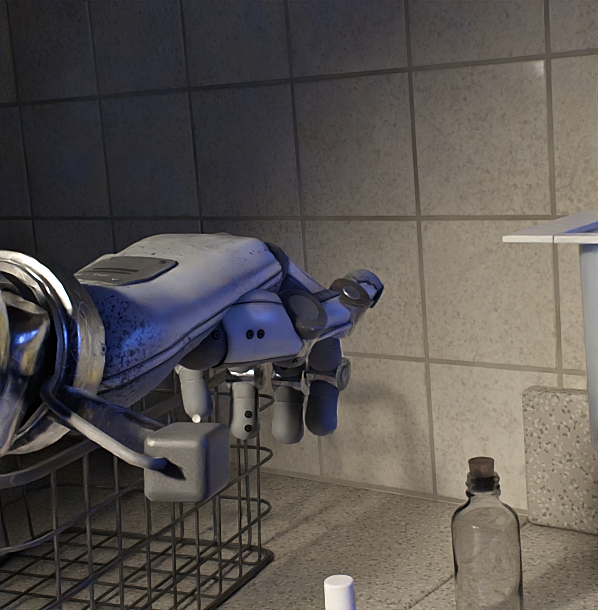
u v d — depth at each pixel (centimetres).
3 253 38.5
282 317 46.2
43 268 37.8
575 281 82.7
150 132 104.5
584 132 80.4
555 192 82.5
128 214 108.0
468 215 87.0
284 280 49.1
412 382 92.5
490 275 86.7
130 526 92.3
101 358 38.5
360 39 89.7
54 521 59.6
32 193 115.4
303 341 47.2
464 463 91.0
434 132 87.3
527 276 84.9
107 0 104.7
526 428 84.8
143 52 103.3
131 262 44.6
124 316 40.1
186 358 44.4
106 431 34.6
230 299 44.7
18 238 117.8
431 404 92.0
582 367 83.6
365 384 95.3
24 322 35.1
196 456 30.8
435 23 85.7
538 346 85.4
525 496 88.3
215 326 44.1
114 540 89.6
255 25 95.4
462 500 91.9
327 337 53.8
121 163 107.4
